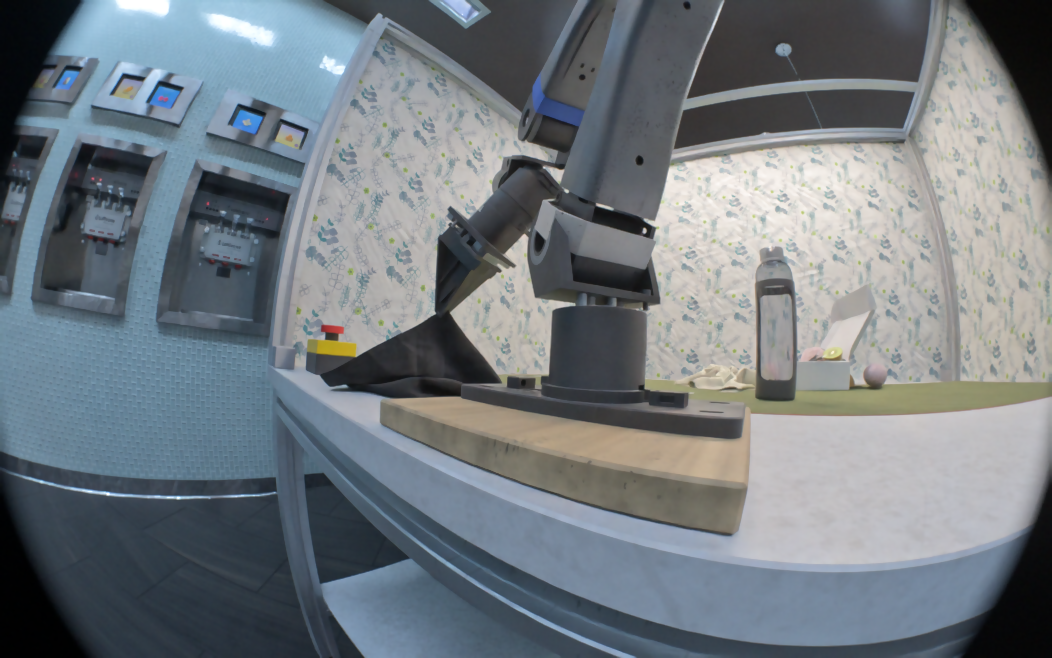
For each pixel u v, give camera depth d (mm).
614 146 176
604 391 175
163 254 797
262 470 1146
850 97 1284
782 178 865
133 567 278
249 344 1156
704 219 1059
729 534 71
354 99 583
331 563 816
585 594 82
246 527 826
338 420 211
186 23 511
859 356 670
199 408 935
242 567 605
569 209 213
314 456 281
